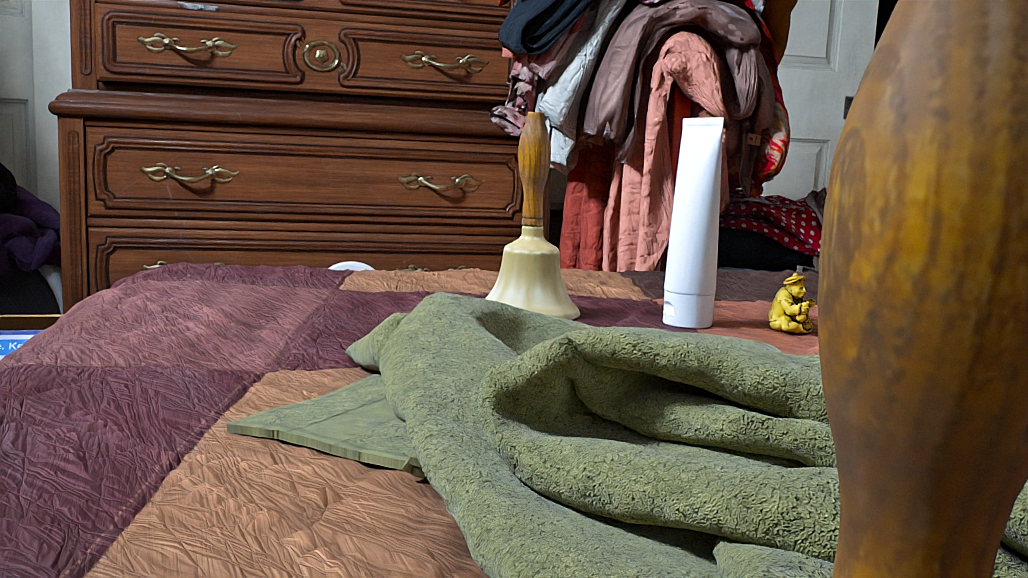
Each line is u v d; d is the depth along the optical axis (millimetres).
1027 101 79
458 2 1884
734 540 271
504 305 541
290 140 1832
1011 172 78
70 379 501
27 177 2289
